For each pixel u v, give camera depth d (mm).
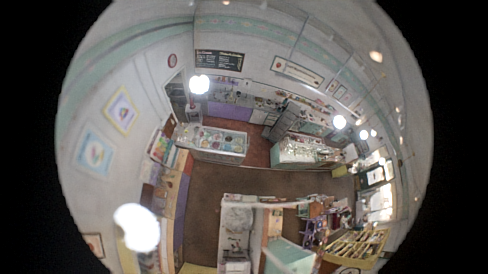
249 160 3497
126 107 852
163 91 1703
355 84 2318
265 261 988
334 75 2411
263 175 3319
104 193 398
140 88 1044
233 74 3068
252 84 3360
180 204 1895
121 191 740
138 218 256
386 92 813
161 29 801
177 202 1818
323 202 2385
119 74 538
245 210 1814
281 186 3221
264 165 3505
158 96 1592
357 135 4418
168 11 591
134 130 1118
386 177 1783
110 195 497
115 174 687
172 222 1453
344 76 2277
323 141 4759
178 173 2063
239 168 3295
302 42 1856
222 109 3664
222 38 2024
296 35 1725
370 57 486
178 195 1895
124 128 882
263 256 1010
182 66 2086
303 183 3394
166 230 1294
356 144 4301
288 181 3350
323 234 1652
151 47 851
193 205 2434
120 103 718
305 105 3861
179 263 1163
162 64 1349
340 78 2399
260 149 3787
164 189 1789
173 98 3290
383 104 2035
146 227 259
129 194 905
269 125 4274
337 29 582
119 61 438
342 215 2224
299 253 872
